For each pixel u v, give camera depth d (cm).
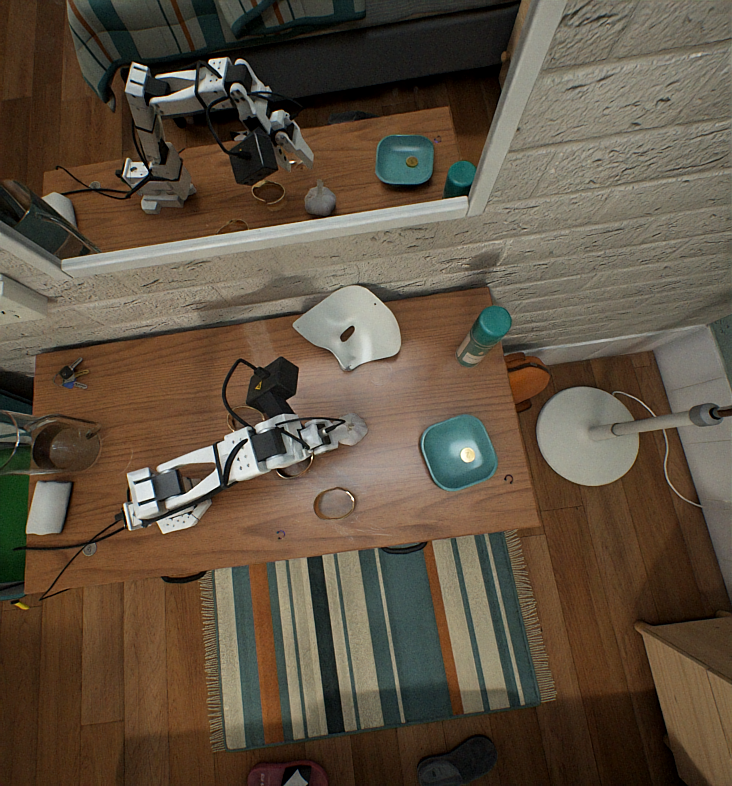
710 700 97.1
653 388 145.8
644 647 128.8
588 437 137.7
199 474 66.9
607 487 139.6
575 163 44.7
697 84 36.6
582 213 54.8
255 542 64.0
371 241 54.5
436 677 129.7
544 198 50.6
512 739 125.7
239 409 67.3
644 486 139.0
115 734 132.5
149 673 135.8
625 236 62.6
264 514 64.9
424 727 127.7
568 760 123.6
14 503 92.6
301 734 128.7
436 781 122.9
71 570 64.8
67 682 136.7
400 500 64.1
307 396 68.6
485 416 66.1
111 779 129.8
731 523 125.2
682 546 134.3
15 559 88.3
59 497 64.6
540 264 68.3
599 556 135.2
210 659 135.6
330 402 68.1
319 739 128.7
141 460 67.9
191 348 71.7
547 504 139.6
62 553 65.5
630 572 133.6
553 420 142.7
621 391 146.3
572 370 149.0
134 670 136.3
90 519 66.4
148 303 62.9
